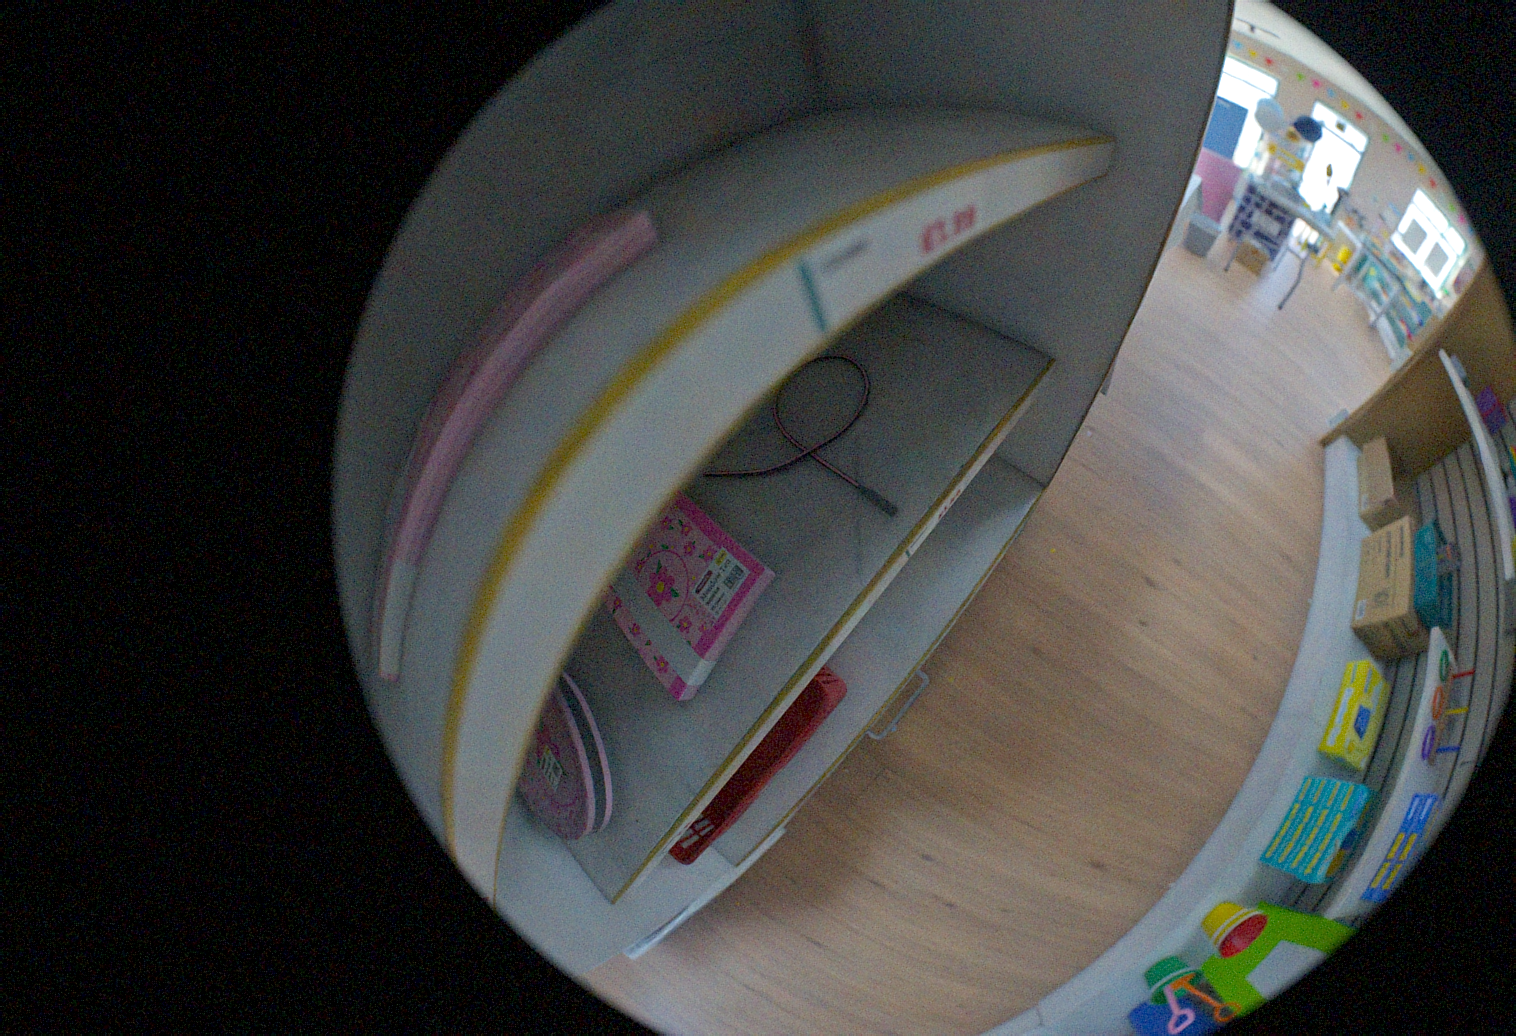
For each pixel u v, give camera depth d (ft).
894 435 1.243
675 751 0.814
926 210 0.330
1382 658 1.772
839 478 1.185
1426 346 1.210
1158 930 1.241
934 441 1.228
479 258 0.251
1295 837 1.125
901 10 0.350
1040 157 0.402
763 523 1.129
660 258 0.270
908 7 0.335
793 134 0.560
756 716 0.884
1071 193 0.767
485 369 0.173
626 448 0.220
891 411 1.285
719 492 1.182
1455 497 1.254
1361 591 2.172
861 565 1.068
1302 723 1.882
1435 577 1.096
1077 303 1.103
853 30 0.444
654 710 0.867
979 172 0.343
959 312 1.501
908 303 1.540
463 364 0.212
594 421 0.184
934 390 1.317
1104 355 1.211
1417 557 1.462
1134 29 0.214
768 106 0.660
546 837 0.446
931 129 0.447
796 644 0.976
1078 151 0.465
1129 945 1.274
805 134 0.532
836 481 1.181
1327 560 2.753
